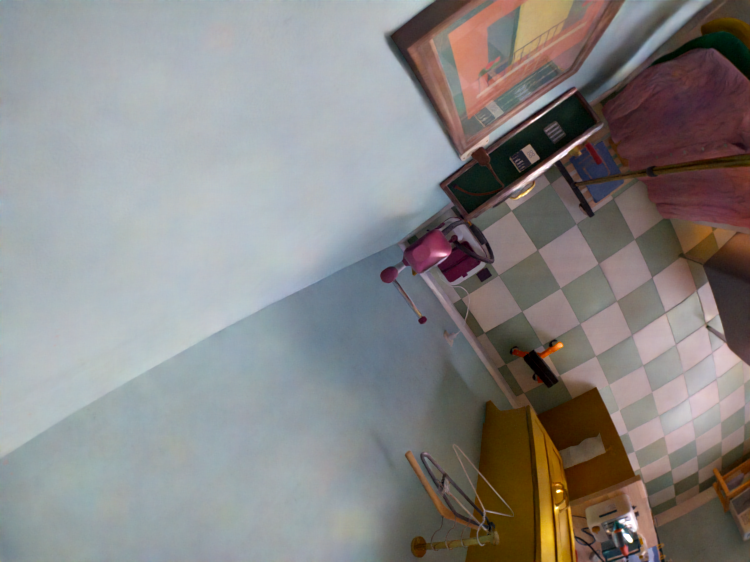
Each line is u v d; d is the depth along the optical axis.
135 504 0.268
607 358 1.667
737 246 0.847
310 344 0.775
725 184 0.406
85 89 0.054
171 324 0.326
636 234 1.396
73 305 0.137
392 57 0.159
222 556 0.312
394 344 1.114
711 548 0.933
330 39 0.116
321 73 0.138
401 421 0.880
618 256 1.478
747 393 1.205
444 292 1.944
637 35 0.359
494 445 1.127
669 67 0.349
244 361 0.586
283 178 0.226
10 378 0.108
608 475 1.103
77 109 0.057
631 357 1.597
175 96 0.090
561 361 1.796
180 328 0.366
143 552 0.229
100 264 0.136
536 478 0.820
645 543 0.949
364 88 0.177
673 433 1.571
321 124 0.189
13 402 0.124
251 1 0.071
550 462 1.026
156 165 0.115
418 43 0.134
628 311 1.536
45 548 0.116
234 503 0.391
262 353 0.636
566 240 1.578
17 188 0.054
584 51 0.300
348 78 0.157
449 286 1.926
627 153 0.801
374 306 1.158
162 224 0.159
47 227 0.081
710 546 0.960
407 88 0.209
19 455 0.161
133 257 0.161
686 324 1.380
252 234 0.283
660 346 1.494
